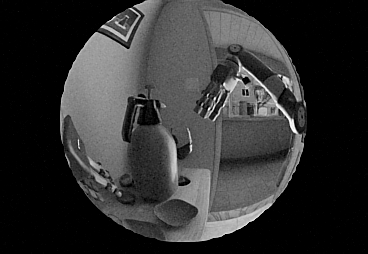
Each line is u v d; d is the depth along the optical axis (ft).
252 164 5.682
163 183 0.780
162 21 2.110
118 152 1.372
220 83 0.926
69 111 0.498
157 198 0.756
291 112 0.469
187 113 2.005
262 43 4.205
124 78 1.499
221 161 7.143
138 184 0.765
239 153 6.838
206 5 1.719
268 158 5.751
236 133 6.897
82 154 0.202
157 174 0.756
